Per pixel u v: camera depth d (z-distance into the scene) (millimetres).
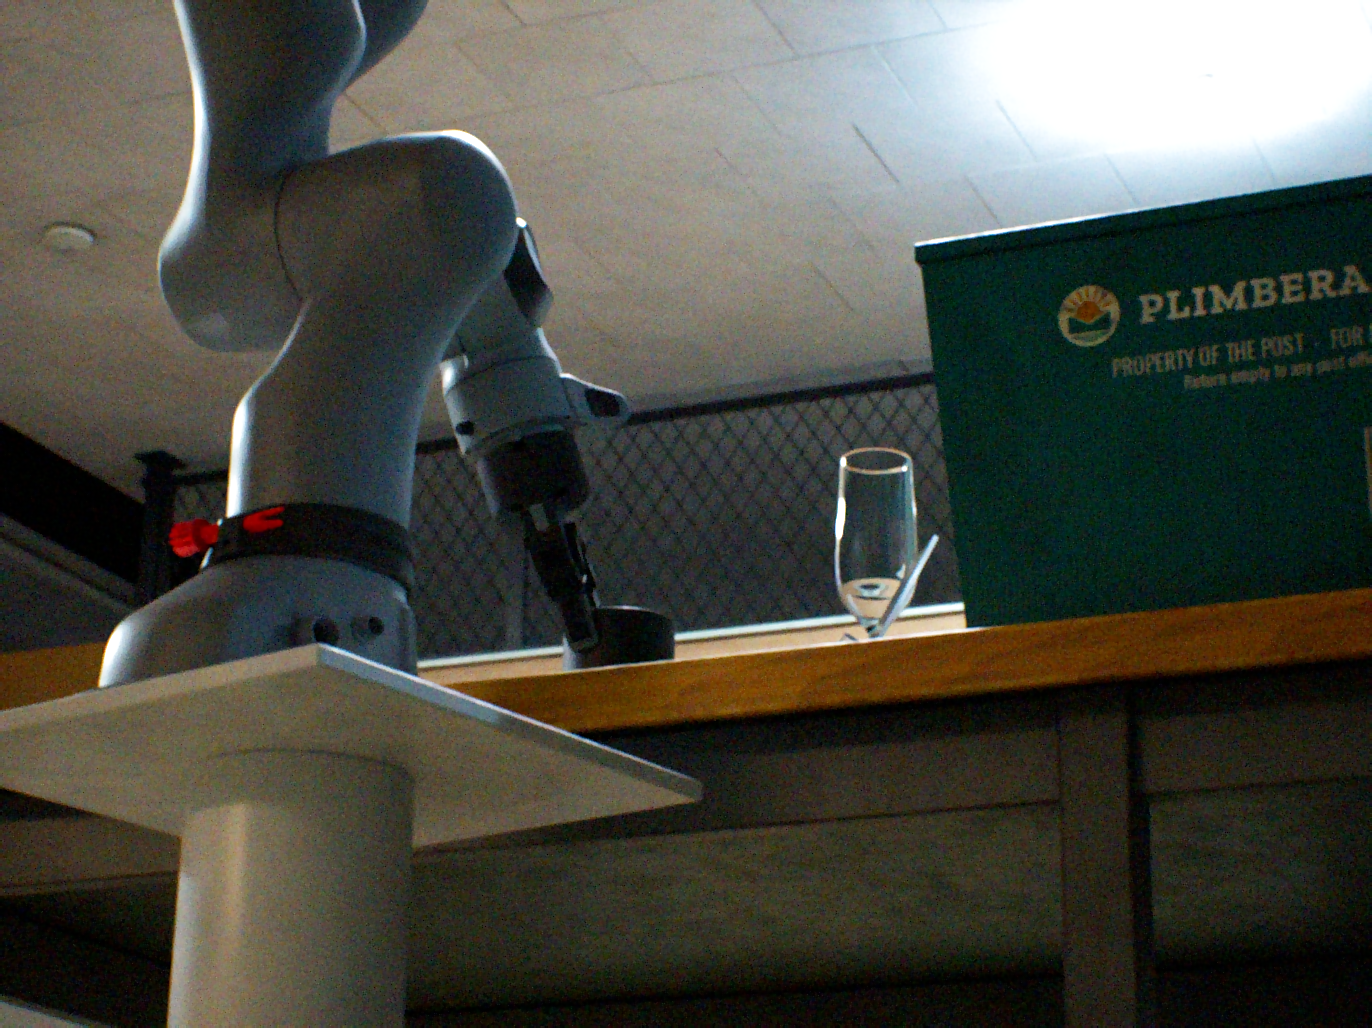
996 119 5993
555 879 2325
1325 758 1727
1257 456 1835
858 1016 2715
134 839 2030
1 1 5605
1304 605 1709
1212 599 1824
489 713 1627
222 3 1795
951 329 1935
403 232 1767
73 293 6895
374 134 6102
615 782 1739
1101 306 1897
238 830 1670
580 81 5869
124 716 1621
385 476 1771
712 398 7446
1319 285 1845
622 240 6569
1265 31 5633
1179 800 1772
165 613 1667
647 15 5615
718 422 7601
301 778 1675
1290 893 2328
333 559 1726
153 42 5747
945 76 5825
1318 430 1824
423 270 1773
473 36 5702
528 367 2135
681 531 8408
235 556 1726
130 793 1784
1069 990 1732
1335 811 2077
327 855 1665
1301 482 1820
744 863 2261
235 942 1647
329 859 1665
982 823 2128
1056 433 1889
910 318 6951
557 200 6382
